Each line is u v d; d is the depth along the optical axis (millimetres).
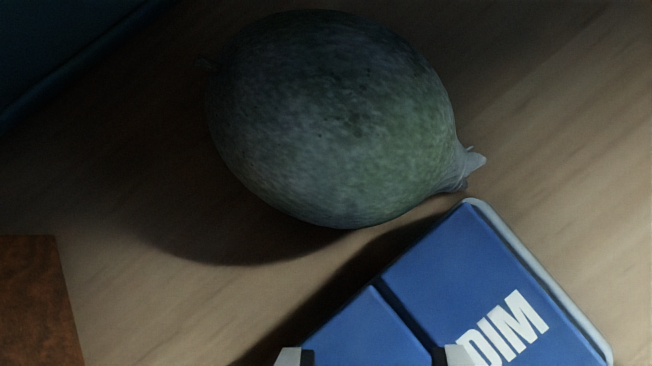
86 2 344
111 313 342
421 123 284
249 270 334
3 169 351
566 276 314
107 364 342
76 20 345
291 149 278
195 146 339
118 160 344
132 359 340
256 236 333
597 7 315
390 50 285
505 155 319
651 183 310
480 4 322
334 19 287
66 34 345
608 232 312
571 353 286
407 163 284
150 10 330
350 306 299
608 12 315
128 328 341
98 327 343
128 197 342
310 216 292
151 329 339
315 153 277
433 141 288
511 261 290
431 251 295
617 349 311
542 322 288
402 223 324
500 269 291
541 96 318
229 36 338
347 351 298
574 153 315
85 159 346
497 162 319
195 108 339
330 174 280
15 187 350
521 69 319
